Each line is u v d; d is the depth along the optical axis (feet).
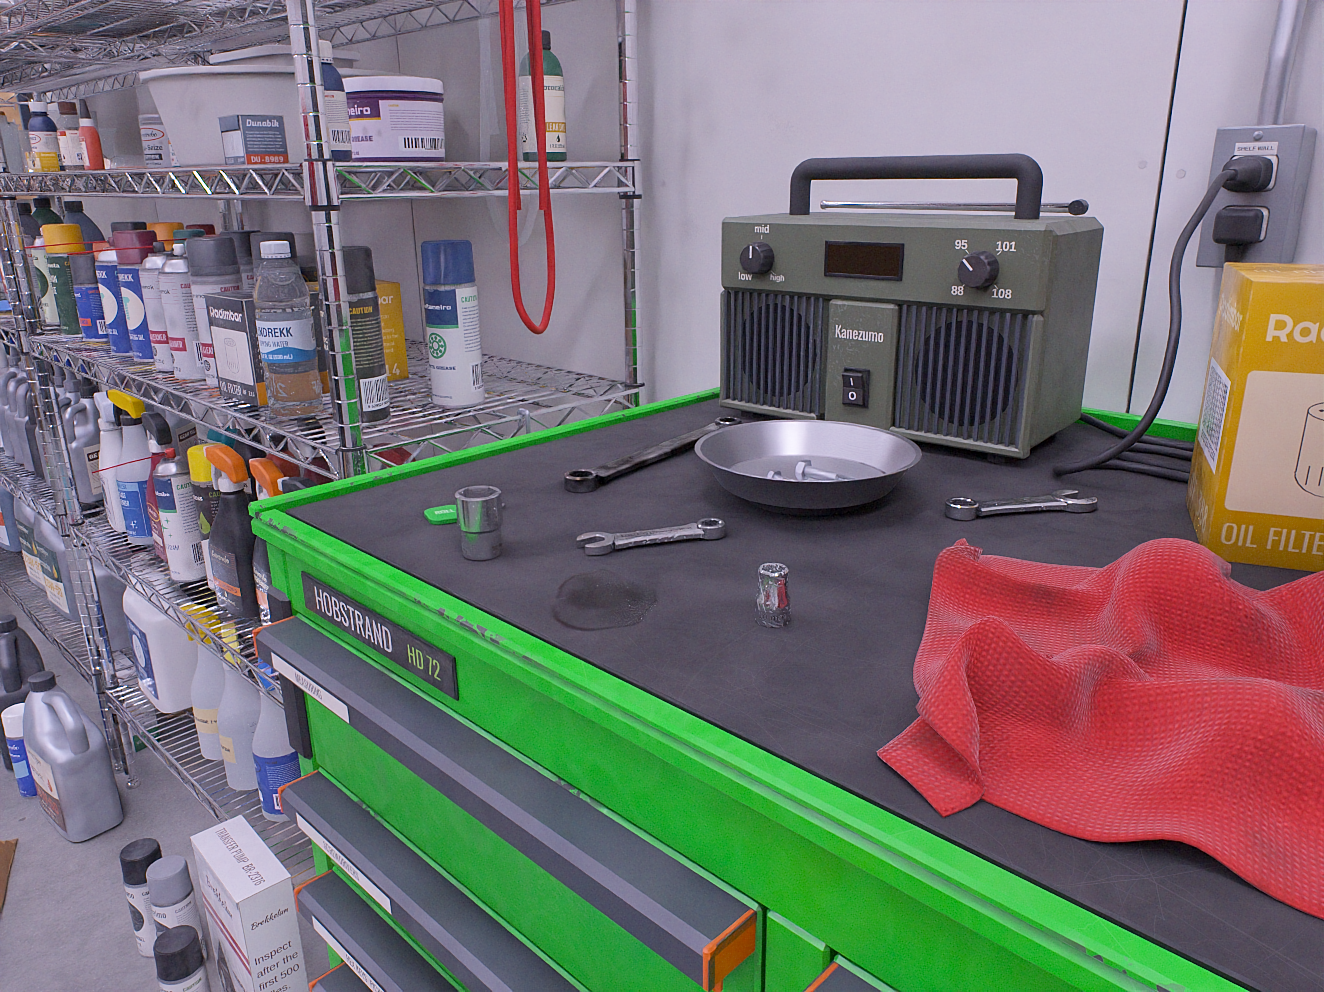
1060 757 1.148
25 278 5.800
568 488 2.192
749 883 1.240
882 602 1.613
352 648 1.942
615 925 1.487
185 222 7.783
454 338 3.813
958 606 1.550
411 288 5.672
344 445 3.311
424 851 1.915
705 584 1.693
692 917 1.233
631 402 4.267
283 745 5.130
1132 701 1.181
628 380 4.257
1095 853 1.016
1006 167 2.334
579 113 4.361
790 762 1.193
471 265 3.803
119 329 5.132
